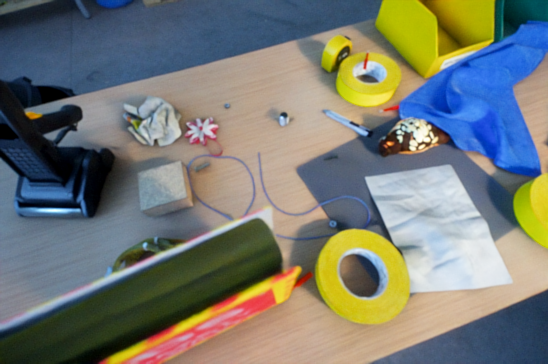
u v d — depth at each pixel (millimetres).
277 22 2211
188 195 526
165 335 175
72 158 544
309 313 451
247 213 539
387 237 502
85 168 537
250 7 2323
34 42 2227
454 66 682
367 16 2186
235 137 630
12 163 491
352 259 488
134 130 637
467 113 589
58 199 529
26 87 997
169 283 195
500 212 515
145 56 2086
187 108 680
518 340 1128
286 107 666
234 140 626
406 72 701
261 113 661
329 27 2148
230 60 756
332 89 687
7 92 413
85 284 491
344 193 547
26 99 949
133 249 466
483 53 684
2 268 512
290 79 711
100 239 529
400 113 629
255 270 199
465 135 599
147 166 603
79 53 2134
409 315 444
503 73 640
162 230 531
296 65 735
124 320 186
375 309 415
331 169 575
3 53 2182
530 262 473
